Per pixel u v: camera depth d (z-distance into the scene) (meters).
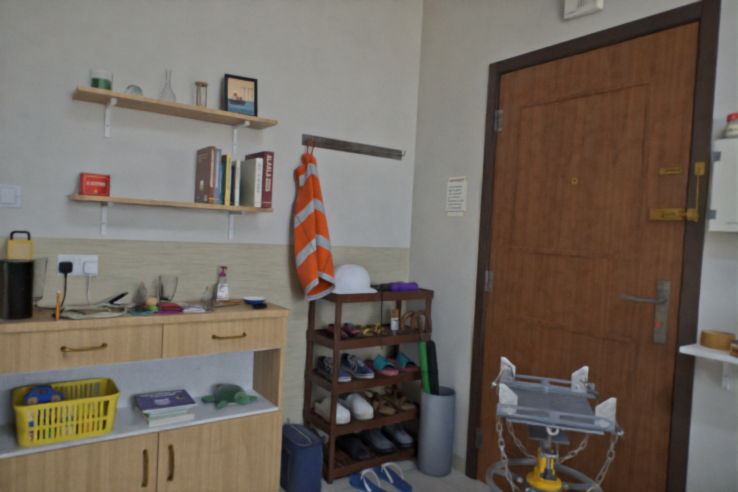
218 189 2.220
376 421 2.641
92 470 1.861
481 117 2.647
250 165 2.316
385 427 2.950
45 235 2.021
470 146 2.705
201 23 2.318
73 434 1.857
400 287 2.738
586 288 2.151
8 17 1.916
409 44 3.002
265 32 2.493
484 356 2.595
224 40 2.382
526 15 2.432
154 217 2.250
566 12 2.213
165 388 2.298
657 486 1.901
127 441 1.923
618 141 2.054
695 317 1.801
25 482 1.744
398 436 2.851
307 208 2.513
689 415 1.809
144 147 2.210
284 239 2.613
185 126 2.303
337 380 2.493
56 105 2.018
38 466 1.763
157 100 2.041
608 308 2.071
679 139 1.868
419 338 2.778
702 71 1.802
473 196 2.679
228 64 2.399
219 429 2.125
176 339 2.005
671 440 1.855
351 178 2.824
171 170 2.279
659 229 1.918
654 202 1.935
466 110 2.735
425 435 2.651
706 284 1.784
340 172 2.782
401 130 3.004
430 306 2.813
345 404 2.747
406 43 2.989
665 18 1.908
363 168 2.866
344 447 2.740
